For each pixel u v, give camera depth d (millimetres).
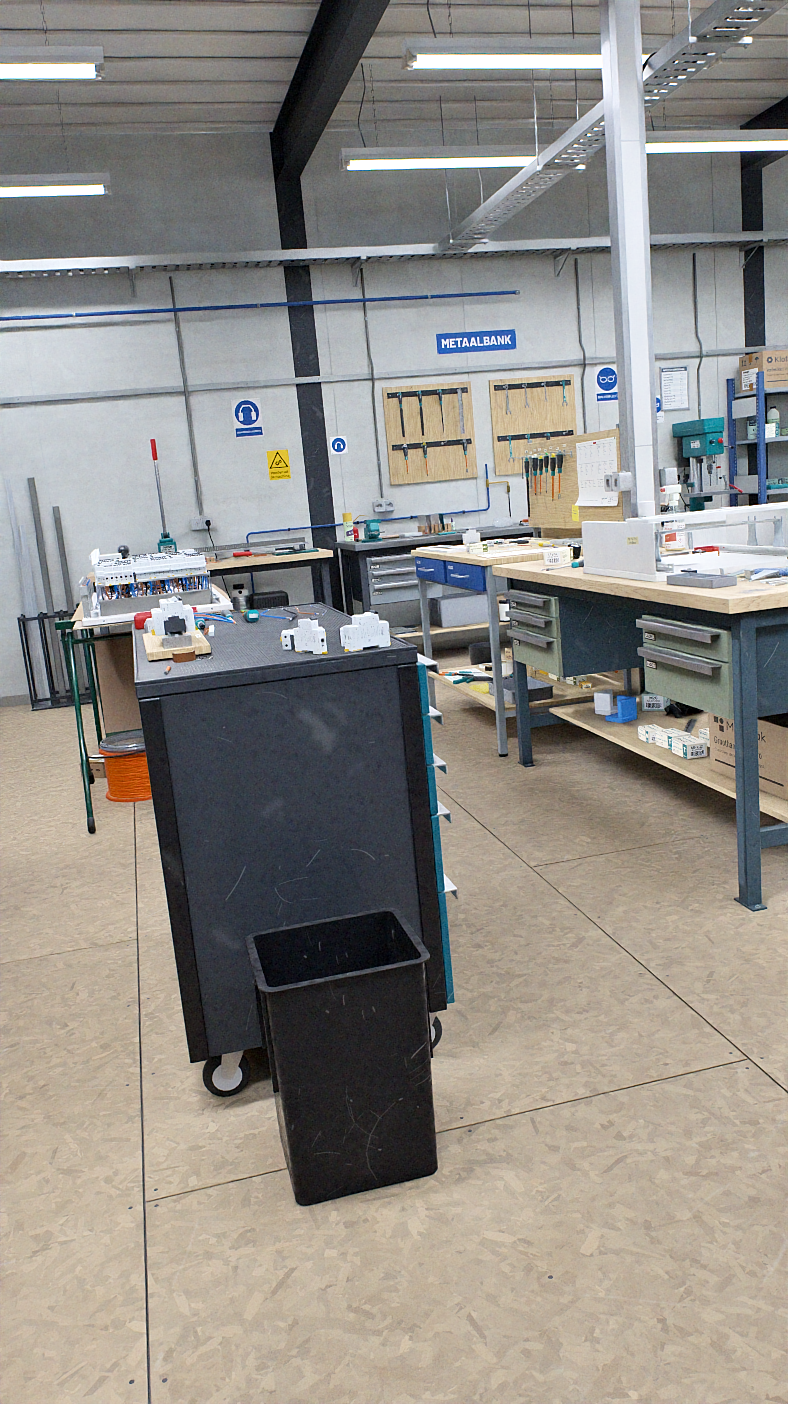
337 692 2041
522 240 7189
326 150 7045
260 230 7029
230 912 2064
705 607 2764
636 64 4170
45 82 5886
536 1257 1656
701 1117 1970
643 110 4208
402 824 2121
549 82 6247
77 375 6906
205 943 2062
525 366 7609
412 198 7235
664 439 7993
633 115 4201
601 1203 1764
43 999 2711
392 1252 1696
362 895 2126
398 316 7348
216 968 2077
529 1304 1563
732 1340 1465
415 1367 1470
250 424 7225
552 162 5264
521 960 2679
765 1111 1970
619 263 4296
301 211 7068
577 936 2787
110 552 7147
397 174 7183
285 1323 1570
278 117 6661
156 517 7181
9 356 6787
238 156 6917
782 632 2793
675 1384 1404
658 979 2528
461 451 7605
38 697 7065
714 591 2821
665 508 7344
